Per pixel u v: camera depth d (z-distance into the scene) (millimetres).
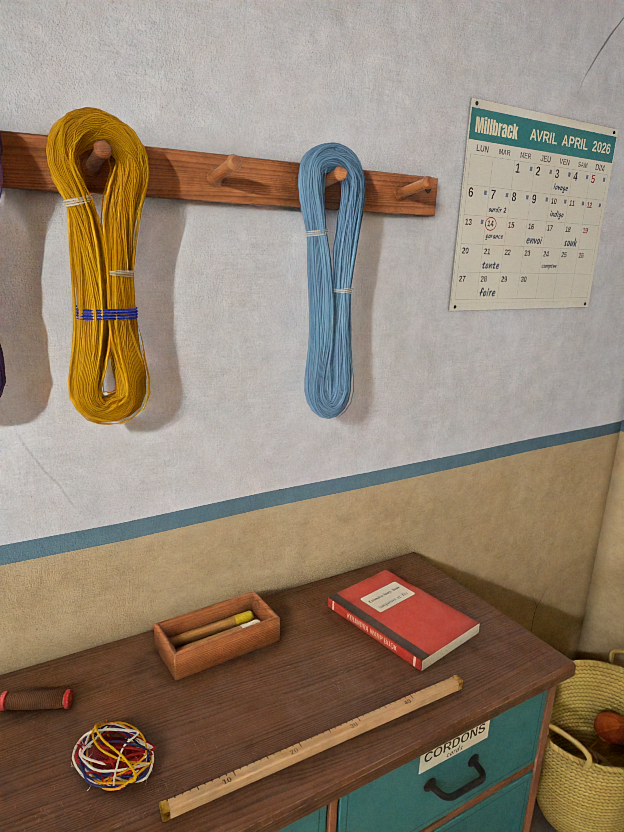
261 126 965
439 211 1196
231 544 1156
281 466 1167
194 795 758
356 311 1158
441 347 1300
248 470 1130
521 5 1164
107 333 852
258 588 1219
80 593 1022
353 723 880
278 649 1060
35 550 963
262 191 971
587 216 1420
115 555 1036
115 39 829
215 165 921
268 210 1010
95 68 826
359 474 1277
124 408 889
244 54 922
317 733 882
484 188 1234
